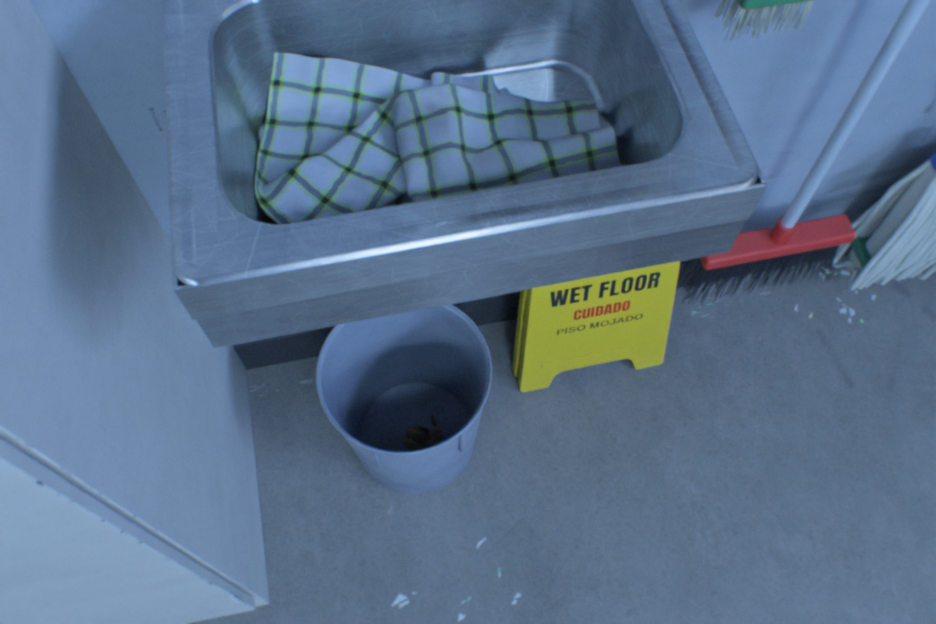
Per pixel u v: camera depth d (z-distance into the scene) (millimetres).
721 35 999
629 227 610
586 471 1429
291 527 1380
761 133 1204
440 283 628
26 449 596
